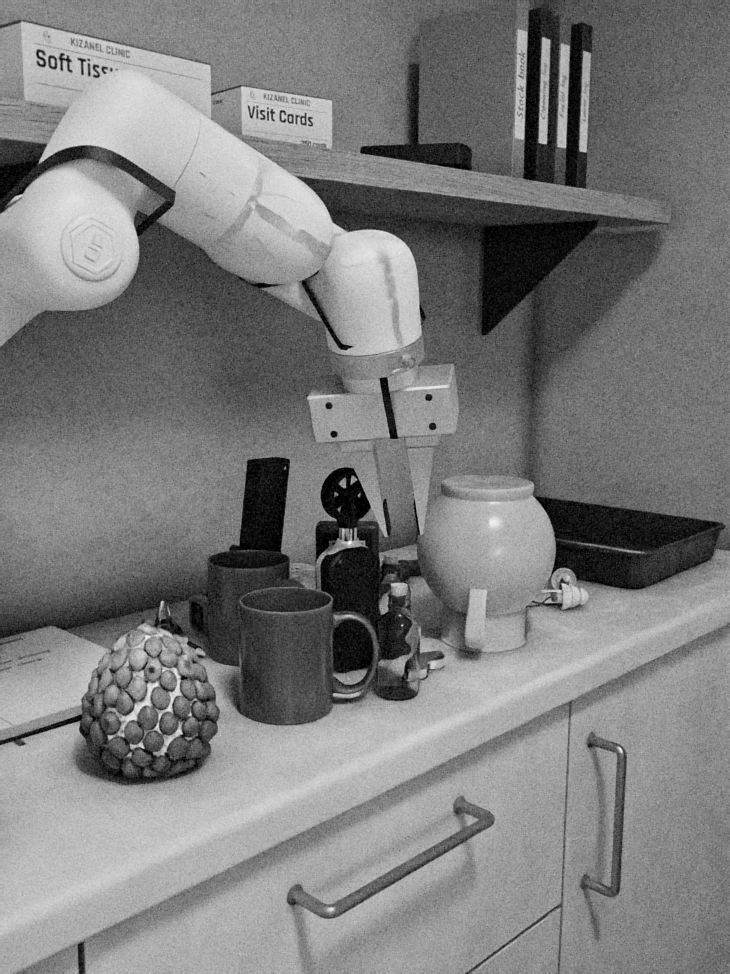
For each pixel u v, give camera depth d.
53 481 1.112
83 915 0.635
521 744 1.001
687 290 1.535
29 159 0.868
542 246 1.508
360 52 1.363
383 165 1.054
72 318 1.105
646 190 1.560
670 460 1.586
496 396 1.673
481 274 1.606
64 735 0.853
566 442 1.707
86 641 1.042
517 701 0.959
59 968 0.645
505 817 0.996
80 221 0.655
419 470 0.901
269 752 0.824
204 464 1.258
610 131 1.588
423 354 0.857
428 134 1.373
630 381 1.616
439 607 1.222
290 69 1.281
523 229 1.526
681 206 1.526
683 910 1.330
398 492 1.526
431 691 0.956
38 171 0.670
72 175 0.658
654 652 1.149
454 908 0.952
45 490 1.107
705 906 1.381
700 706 1.292
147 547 1.212
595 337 1.648
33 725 0.856
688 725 1.273
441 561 1.041
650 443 1.605
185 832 0.698
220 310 1.247
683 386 1.557
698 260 1.518
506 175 1.296
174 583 1.247
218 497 1.280
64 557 1.133
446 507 1.053
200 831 0.702
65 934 0.627
